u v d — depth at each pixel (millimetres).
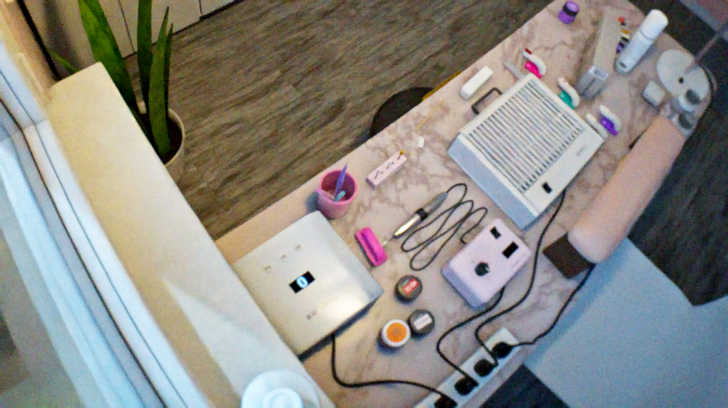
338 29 2218
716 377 702
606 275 1086
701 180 1706
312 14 2272
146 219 638
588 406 865
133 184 670
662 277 1049
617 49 1188
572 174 887
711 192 1665
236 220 1659
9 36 628
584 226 757
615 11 1283
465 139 942
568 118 973
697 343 852
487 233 832
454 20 2269
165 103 1501
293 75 2055
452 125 1048
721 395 640
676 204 1646
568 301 786
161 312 559
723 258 1470
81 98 756
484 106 1079
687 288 1416
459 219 911
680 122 914
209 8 2088
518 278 829
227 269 599
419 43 2177
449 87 1112
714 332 826
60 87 768
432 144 1018
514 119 972
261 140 1861
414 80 2050
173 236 625
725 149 1795
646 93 1078
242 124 1904
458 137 948
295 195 944
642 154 841
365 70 2078
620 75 1137
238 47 2142
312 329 696
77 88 768
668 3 2400
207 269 598
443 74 2071
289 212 922
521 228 886
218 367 519
